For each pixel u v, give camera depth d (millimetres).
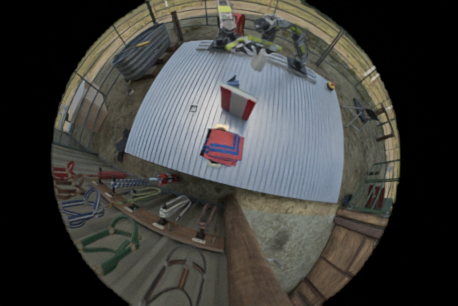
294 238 1250
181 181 1325
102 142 1360
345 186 1337
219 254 475
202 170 623
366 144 1454
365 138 1472
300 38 331
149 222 482
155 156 638
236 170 625
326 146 651
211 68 700
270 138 647
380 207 760
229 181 630
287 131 655
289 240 1247
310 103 686
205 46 728
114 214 391
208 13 1947
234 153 618
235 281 176
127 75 1159
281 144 645
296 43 408
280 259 1207
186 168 622
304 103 683
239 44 420
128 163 1333
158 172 1330
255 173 637
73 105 586
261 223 1280
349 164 1383
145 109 660
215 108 662
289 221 1282
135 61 993
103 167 1060
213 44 682
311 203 1310
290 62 676
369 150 1442
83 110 794
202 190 1318
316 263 1133
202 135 643
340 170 634
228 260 290
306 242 1235
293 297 778
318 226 1265
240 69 716
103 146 1352
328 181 630
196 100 667
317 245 1219
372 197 1118
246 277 177
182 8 2282
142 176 1319
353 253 490
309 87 708
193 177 1333
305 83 723
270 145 643
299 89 697
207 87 679
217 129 611
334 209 1294
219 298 184
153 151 629
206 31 1689
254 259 245
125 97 1457
